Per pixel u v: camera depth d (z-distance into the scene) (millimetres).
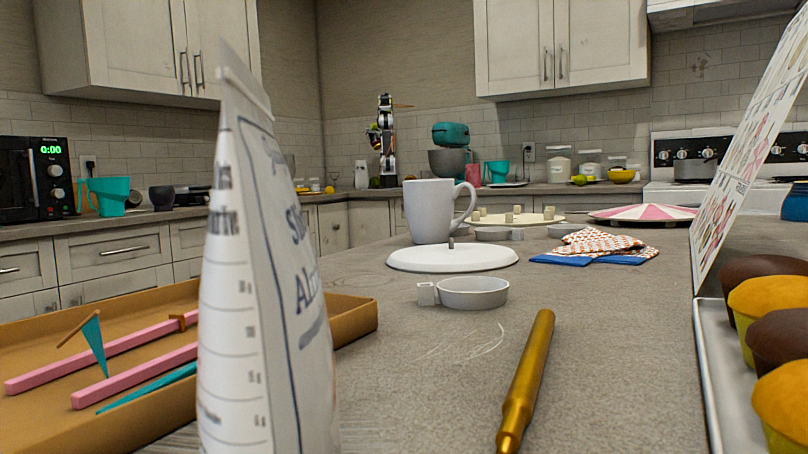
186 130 2649
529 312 424
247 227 139
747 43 2423
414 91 3280
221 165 136
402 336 378
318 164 3612
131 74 2041
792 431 153
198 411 158
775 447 165
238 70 156
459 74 3124
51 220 1724
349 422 253
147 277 1822
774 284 274
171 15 2197
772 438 165
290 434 149
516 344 351
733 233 788
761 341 218
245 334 140
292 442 150
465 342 359
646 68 2360
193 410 259
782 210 912
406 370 315
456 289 492
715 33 2478
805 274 315
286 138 3318
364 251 777
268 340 144
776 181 2105
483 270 591
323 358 176
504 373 304
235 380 141
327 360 183
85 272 1632
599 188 2232
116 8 1992
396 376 306
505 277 557
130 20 2043
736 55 2448
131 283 1769
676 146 2542
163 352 355
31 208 1640
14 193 1597
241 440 143
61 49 1964
